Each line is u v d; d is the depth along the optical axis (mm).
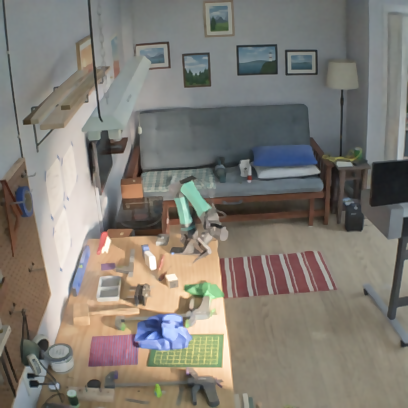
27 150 2067
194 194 2735
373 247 4595
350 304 3837
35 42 2186
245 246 4763
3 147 1784
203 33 5206
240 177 5035
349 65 4774
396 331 3377
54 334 2265
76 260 2827
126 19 5119
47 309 2199
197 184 4869
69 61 2853
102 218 3502
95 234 3414
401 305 3496
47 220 2315
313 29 5206
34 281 1982
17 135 1944
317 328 3607
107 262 2891
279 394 3035
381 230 3094
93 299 2561
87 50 3284
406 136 5245
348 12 5066
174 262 2861
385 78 4685
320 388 3049
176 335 2241
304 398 2983
